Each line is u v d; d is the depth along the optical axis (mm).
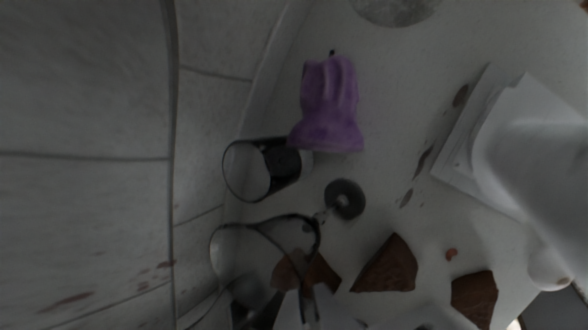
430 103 299
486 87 284
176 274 217
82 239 146
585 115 329
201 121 174
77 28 112
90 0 111
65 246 143
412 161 327
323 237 356
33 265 141
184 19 131
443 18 258
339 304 109
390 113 298
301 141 217
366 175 327
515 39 278
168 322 234
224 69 170
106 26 115
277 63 235
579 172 79
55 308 159
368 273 314
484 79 280
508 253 409
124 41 120
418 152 323
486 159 246
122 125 132
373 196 340
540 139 136
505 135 219
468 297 358
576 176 80
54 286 152
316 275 335
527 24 271
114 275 169
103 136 129
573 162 85
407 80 284
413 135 313
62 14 109
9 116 113
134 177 147
